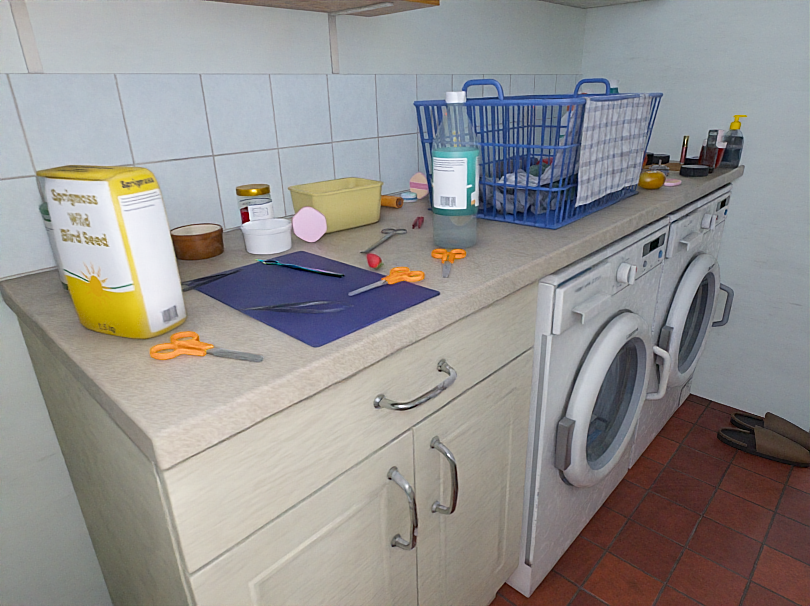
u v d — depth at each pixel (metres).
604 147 1.065
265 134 1.109
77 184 0.556
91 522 0.934
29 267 0.856
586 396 1.115
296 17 1.107
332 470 0.650
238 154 1.075
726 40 1.692
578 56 1.995
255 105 1.077
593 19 1.953
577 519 1.396
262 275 0.808
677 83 1.823
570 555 1.395
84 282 0.607
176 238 0.885
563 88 1.952
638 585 1.305
